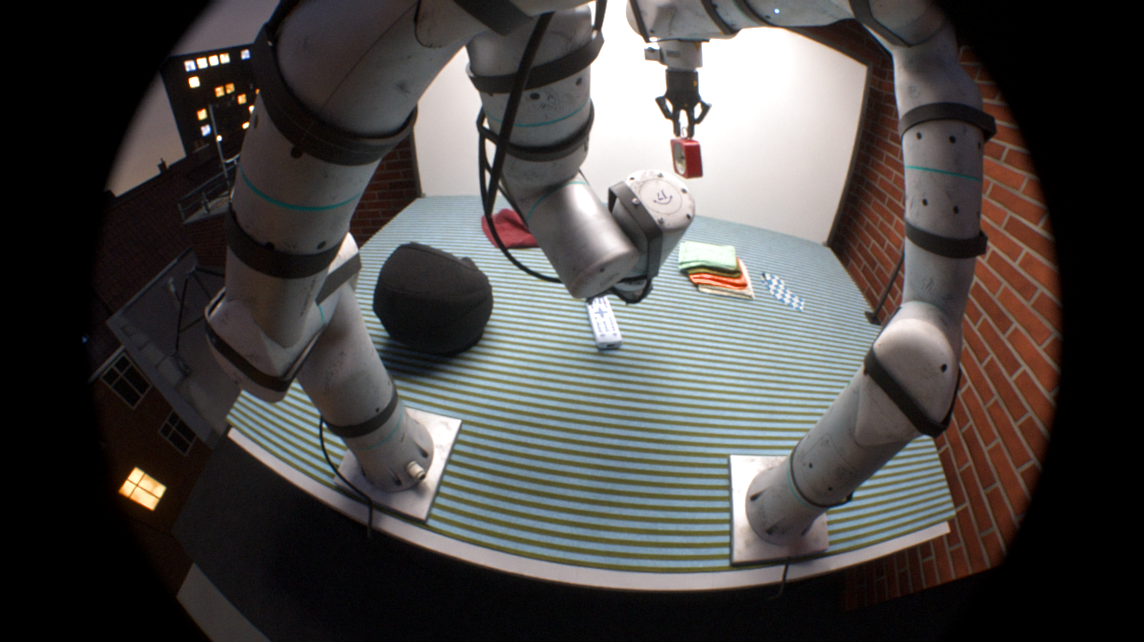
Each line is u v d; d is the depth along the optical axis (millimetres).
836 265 1155
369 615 828
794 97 909
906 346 207
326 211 160
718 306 910
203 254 2754
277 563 857
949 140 140
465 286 656
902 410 216
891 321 257
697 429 633
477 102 1152
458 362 744
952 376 164
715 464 575
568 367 744
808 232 1271
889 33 129
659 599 992
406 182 1748
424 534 467
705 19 317
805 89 869
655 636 873
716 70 931
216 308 190
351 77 99
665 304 907
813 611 816
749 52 842
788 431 617
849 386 314
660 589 415
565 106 259
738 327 849
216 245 2569
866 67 687
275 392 235
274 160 111
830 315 905
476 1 88
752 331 840
